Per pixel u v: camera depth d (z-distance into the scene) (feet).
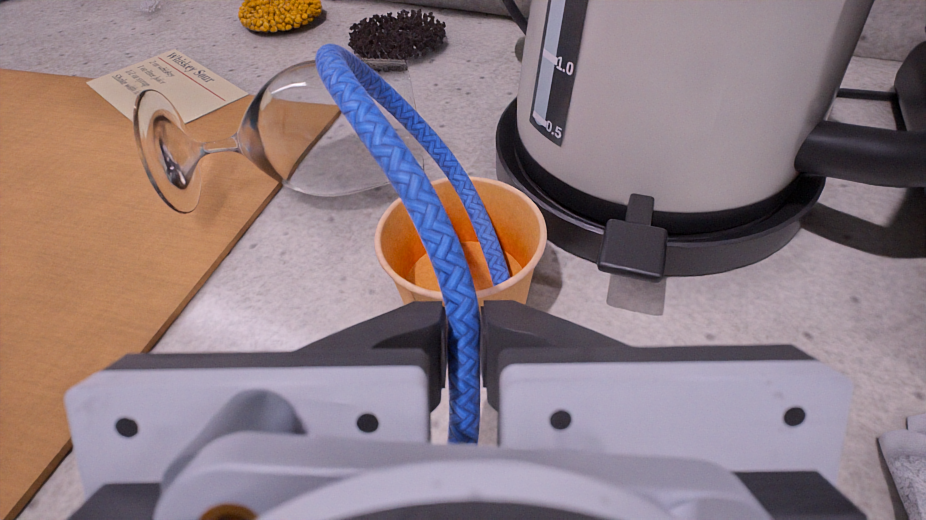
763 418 0.201
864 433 0.620
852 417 0.634
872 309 0.743
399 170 0.397
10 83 1.344
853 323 0.728
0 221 0.955
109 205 0.972
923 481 0.529
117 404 0.195
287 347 0.747
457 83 1.262
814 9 0.566
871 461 0.597
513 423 0.200
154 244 0.891
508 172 0.889
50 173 1.054
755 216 0.783
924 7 1.134
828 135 0.692
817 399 0.200
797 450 0.205
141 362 0.214
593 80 0.679
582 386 0.197
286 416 0.190
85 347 0.747
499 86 1.241
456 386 0.422
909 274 0.783
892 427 0.623
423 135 0.719
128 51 1.484
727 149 0.674
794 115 0.662
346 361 0.214
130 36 1.558
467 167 1.025
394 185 0.403
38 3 1.793
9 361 0.736
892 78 1.175
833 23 0.589
